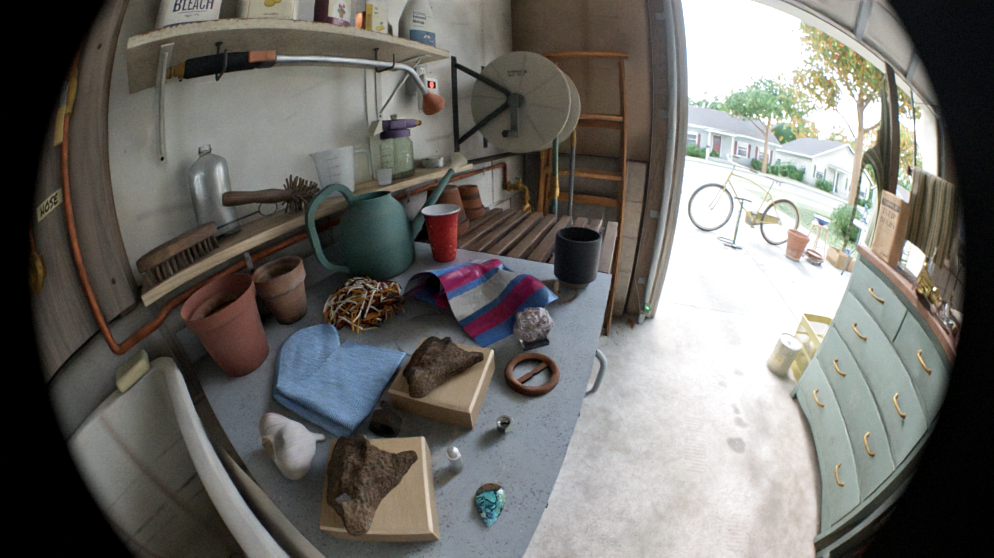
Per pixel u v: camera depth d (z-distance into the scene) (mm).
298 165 541
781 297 1671
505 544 150
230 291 323
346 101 615
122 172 162
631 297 1672
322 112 561
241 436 200
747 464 666
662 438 912
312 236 436
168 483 129
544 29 1285
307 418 240
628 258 1532
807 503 337
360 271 508
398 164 848
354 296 421
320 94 539
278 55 283
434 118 957
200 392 290
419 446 205
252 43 258
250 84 370
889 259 332
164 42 102
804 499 364
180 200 299
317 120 555
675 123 1132
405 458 180
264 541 82
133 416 118
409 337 389
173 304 245
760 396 946
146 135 194
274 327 390
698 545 456
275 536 134
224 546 149
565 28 1239
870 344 372
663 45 1042
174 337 252
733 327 1464
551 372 322
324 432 236
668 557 459
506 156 1389
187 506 142
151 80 148
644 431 963
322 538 131
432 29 589
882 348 292
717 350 1312
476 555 141
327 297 482
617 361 1359
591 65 1282
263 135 440
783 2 542
